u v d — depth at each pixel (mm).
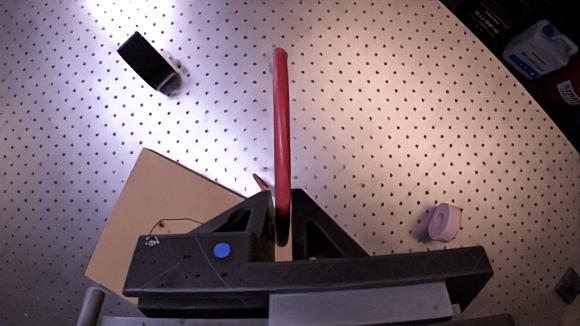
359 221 608
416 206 613
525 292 612
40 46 603
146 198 549
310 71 619
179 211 550
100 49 607
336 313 69
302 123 614
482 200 619
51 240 584
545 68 1211
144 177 550
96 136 598
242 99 612
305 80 618
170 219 548
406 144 619
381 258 75
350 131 616
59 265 582
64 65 603
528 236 619
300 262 76
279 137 113
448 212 555
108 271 539
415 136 620
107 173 596
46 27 606
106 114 601
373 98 621
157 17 615
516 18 1128
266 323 74
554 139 632
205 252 80
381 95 622
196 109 608
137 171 551
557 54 1127
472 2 1244
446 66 630
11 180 587
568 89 1208
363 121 618
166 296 75
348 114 618
